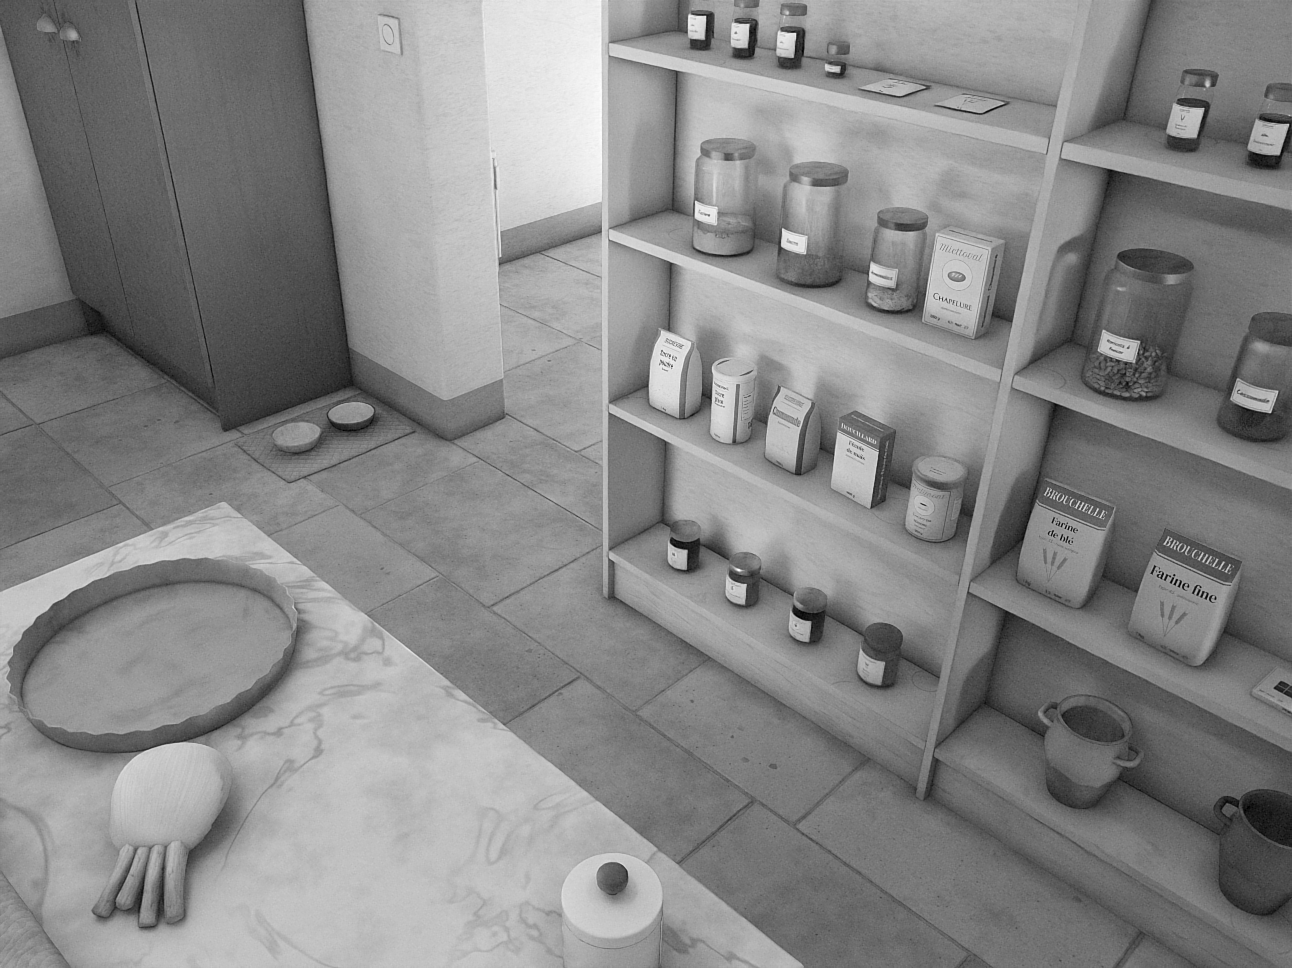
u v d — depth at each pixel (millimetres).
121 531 2855
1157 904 1855
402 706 1036
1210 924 1773
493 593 2661
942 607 2166
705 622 2444
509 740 1001
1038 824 1976
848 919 1912
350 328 3440
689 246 2095
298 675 1070
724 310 2287
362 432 3295
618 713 2325
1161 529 1783
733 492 2472
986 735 2091
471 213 3008
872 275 1830
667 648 2502
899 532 1979
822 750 2246
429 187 2882
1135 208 1627
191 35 2794
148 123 2829
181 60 2799
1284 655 1716
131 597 1164
